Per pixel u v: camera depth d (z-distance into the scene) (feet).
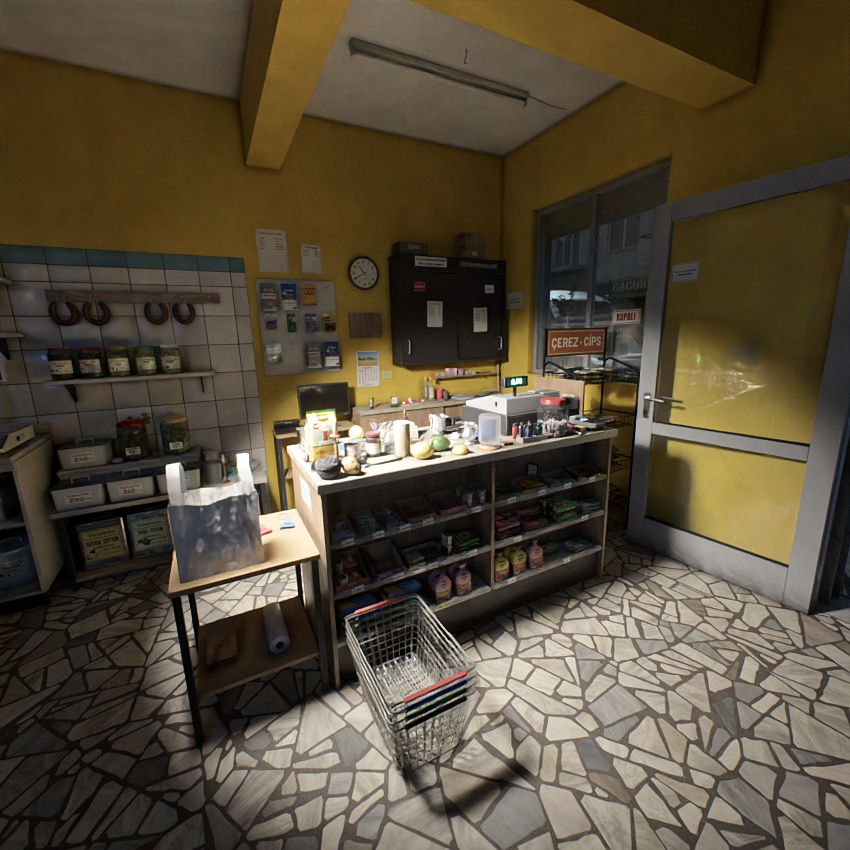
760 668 5.691
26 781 4.489
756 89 6.732
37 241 7.892
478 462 5.918
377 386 11.620
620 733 4.822
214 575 4.683
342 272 10.625
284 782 4.396
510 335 12.843
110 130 8.098
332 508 5.659
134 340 8.847
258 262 9.691
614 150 9.043
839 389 6.022
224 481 8.880
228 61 7.731
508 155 11.985
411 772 4.455
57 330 8.242
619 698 5.279
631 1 5.295
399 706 4.884
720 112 7.210
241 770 4.528
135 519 8.492
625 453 9.692
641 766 4.458
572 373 8.216
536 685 5.504
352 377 11.236
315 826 3.991
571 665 5.818
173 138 8.568
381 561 6.076
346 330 10.935
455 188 11.671
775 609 6.858
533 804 4.124
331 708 5.252
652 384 8.259
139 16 6.624
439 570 6.379
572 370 8.809
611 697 5.296
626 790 4.230
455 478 6.540
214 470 8.775
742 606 6.956
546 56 7.837
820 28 6.003
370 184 10.567
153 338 8.997
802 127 6.293
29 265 7.893
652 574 7.921
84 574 8.074
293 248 9.989
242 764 4.592
